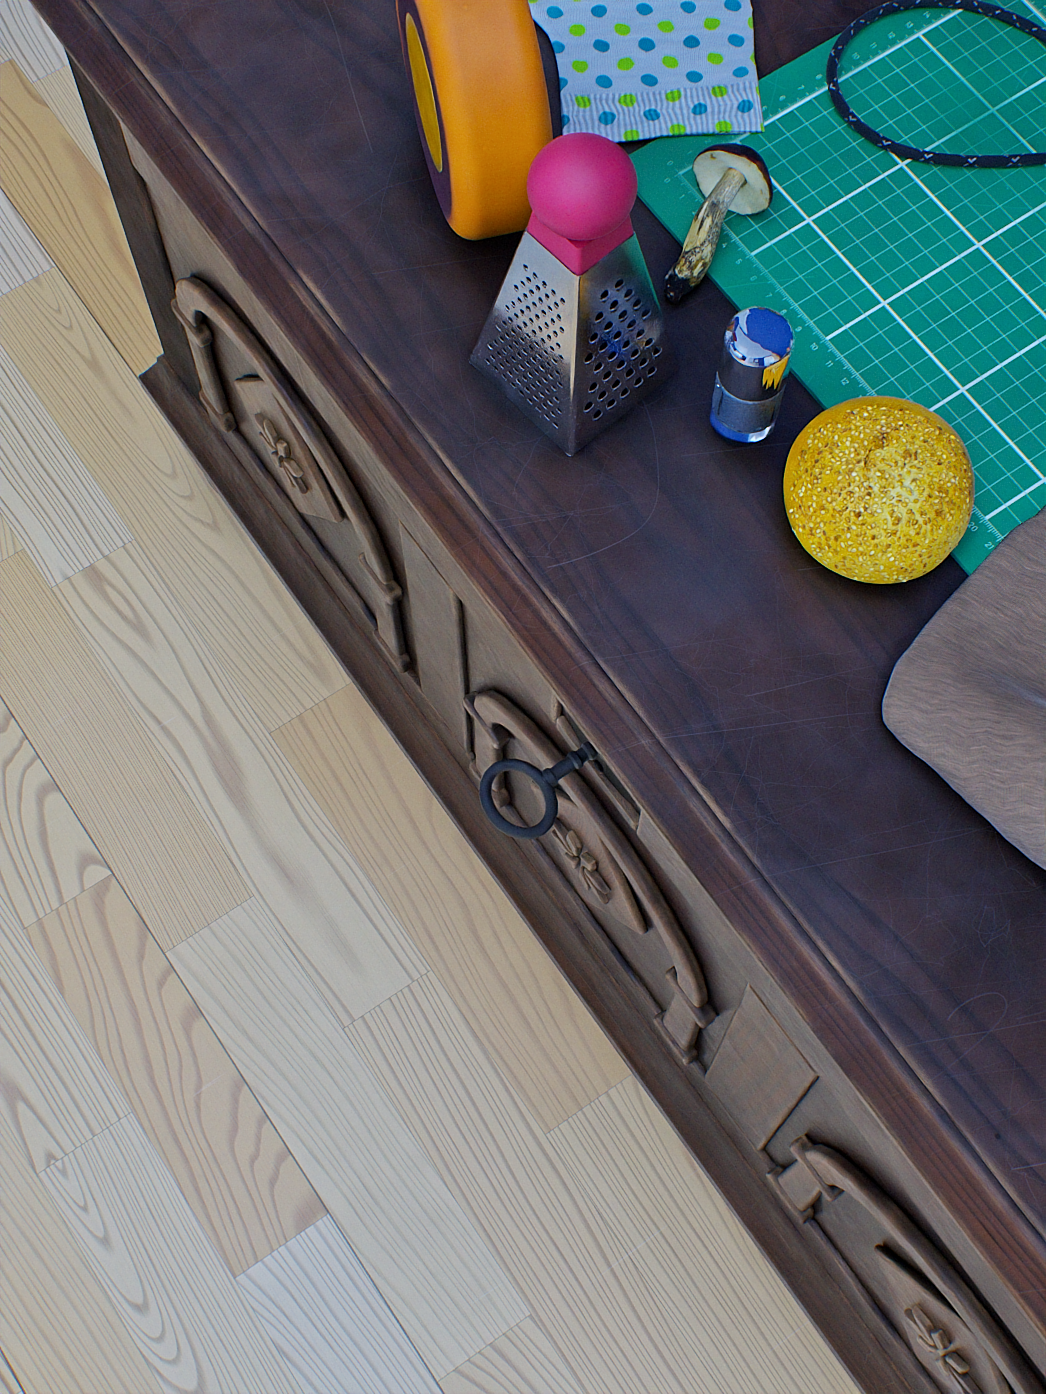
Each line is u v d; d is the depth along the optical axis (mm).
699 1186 1132
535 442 751
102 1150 1142
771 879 682
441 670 988
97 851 1214
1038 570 718
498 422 754
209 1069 1160
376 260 784
